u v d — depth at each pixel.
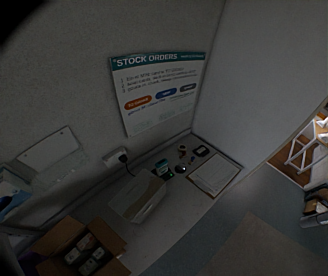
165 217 0.614
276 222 1.513
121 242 0.376
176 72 0.489
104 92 0.337
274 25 0.296
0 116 0.111
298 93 0.433
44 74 0.159
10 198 0.175
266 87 0.508
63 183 0.398
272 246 1.280
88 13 0.123
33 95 0.166
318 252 1.203
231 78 0.580
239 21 0.351
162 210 0.635
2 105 0.106
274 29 0.308
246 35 0.387
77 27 0.136
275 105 0.536
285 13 0.235
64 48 0.154
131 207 0.444
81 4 0.093
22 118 0.168
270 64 0.426
